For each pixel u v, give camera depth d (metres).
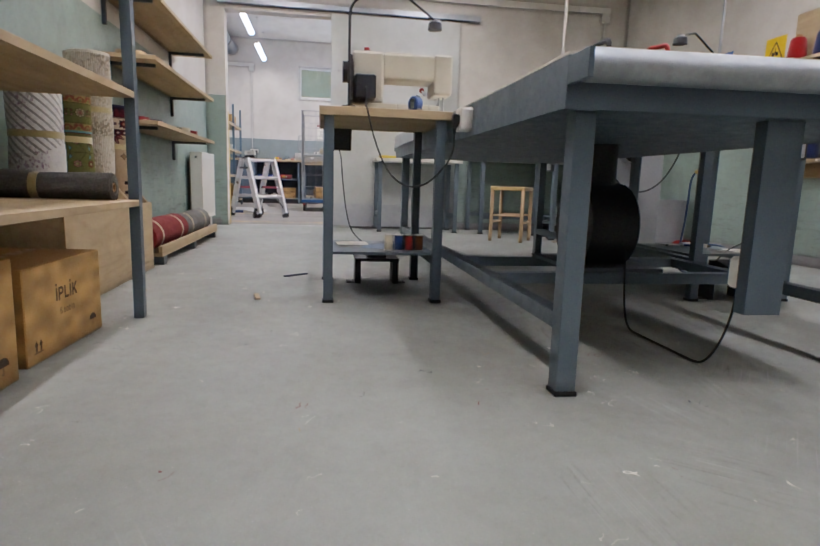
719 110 1.314
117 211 2.591
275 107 12.252
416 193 2.957
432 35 6.121
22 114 2.034
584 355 1.751
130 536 0.814
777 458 1.116
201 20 5.712
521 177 6.568
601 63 1.169
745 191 4.670
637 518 0.895
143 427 1.162
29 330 1.485
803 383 1.562
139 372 1.483
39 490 0.926
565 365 1.389
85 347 1.682
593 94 1.264
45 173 1.809
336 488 0.952
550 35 6.365
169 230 3.523
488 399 1.367
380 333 1.931
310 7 5.896
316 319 2.098
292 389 1.393
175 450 1.069
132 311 2.138
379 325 2.038
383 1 6.046
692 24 5.357
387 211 6.340
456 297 2.585
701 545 0.834
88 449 1.065
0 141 2.152
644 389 1.471
